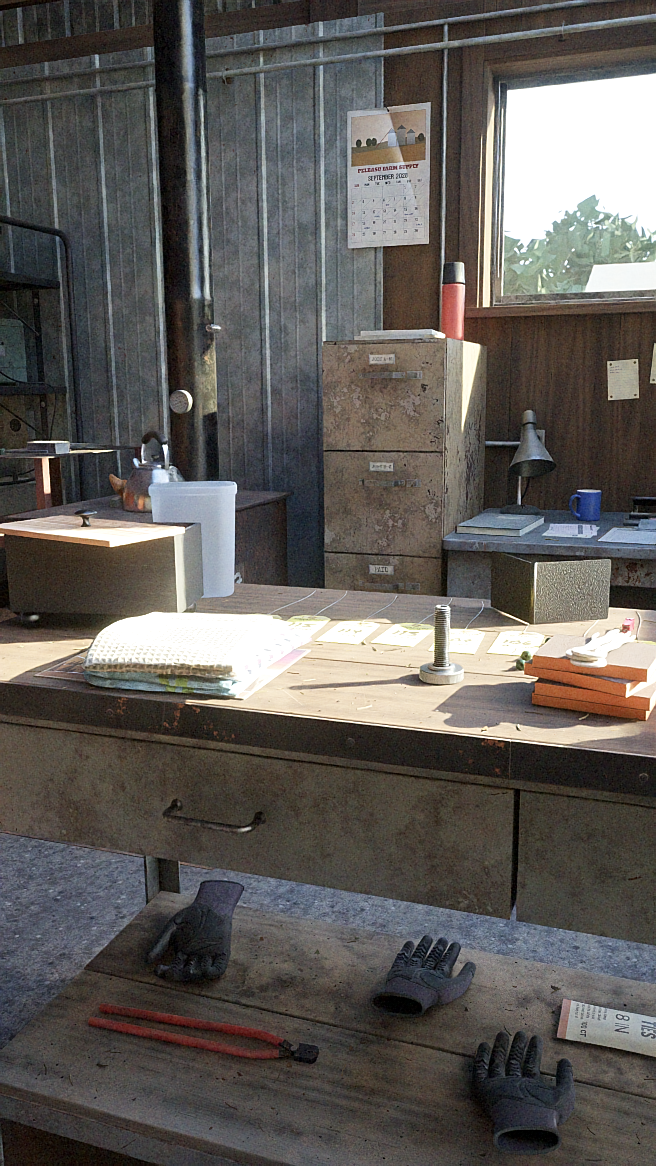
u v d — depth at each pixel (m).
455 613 1.437
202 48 2.759
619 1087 1.309
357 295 3.434
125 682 1.080
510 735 0.928
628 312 3.114
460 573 2.746
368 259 3.395
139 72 3.548
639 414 3.190
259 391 3.635
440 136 3.231
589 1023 1.417
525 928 2.084
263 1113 1.268
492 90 3.223
